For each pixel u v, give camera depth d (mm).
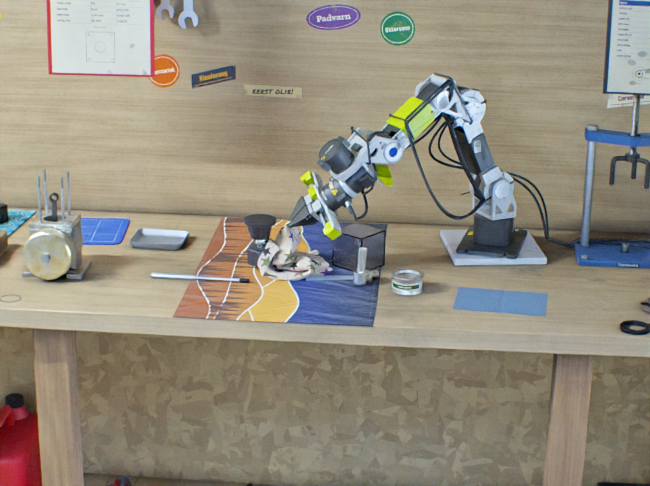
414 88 3198
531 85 3174
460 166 3107
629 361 3359
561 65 3155
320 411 3461
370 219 3300
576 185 3237
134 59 2994
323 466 3506
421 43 3165
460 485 3494
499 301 2836
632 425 3410
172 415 3495
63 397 2841
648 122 3179
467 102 2949
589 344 2681
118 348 3451
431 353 3391
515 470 3470
